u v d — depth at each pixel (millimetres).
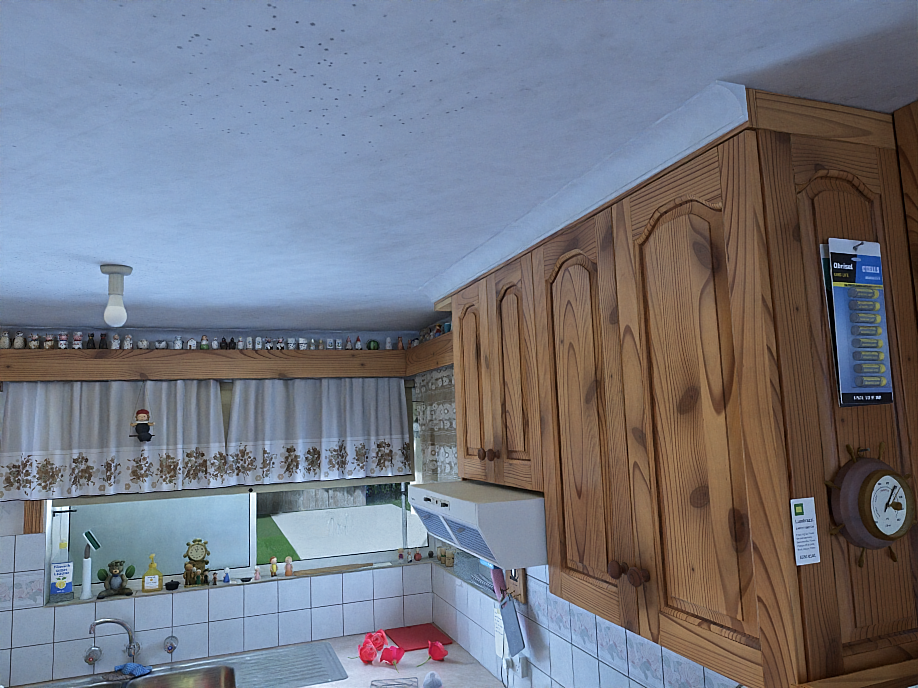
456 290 2164
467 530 1645
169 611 2980
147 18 777
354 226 1617
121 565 2974
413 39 840
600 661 1942
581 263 1442
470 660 2843
